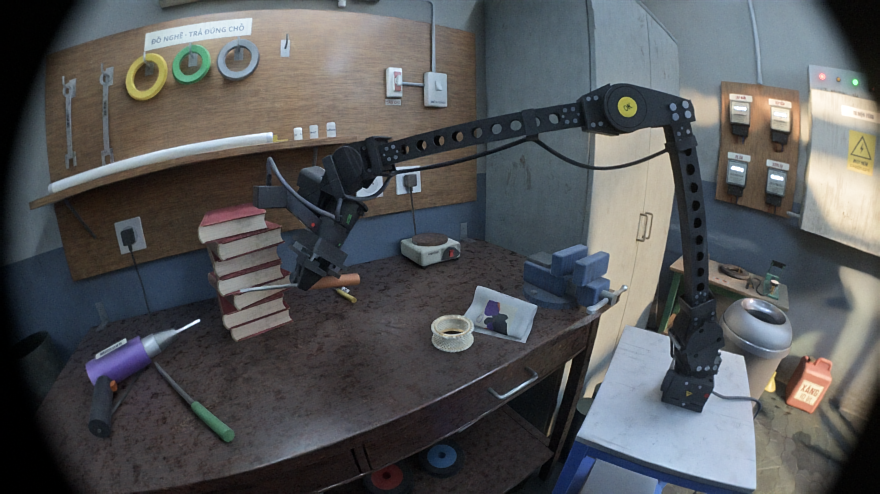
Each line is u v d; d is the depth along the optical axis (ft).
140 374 1.215
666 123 1.028
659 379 1.686
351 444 1.145
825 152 2.307
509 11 2.740
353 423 1.205
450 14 2.855
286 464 0.979
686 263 1.322
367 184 1.663
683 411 1.382
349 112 2.578
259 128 2.170
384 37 2.517
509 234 3.588
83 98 1.086
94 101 1.171
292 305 2.213
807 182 2.779
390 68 2.588
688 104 0.965
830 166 2.279
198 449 0.896
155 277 1.937
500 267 2.913
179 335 1.678
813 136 2.438
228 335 1.764
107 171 1.230
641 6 2.497
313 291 2.451
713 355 1.284
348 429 1.170
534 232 3.254
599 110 1.116
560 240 2.981
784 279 3.671
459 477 2.770
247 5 1.759
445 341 1.722
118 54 1.177
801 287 3.339
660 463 1.101
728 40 3.506
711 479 0.902
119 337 1.490
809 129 2.611
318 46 2.218
